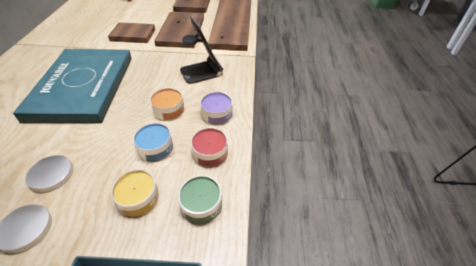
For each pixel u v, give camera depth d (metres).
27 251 0.359
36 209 0.386
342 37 2.574
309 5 3.044
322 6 3.038
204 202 0.387
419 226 1.325
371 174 1.524
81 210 0.399
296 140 1.679
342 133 1.731
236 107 0.561
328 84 2.072
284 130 1.733
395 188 1.467
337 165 1.560
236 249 0.369
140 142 0.458
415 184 1.488
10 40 2.021
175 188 0.429
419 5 3.146
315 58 2.311
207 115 0.513
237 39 0.714
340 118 1.823
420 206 1.399
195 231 0.384
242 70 0.649
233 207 0.410
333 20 2.810
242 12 0.825
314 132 1.729
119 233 0.378
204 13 0.849
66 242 0.368
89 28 0.763
